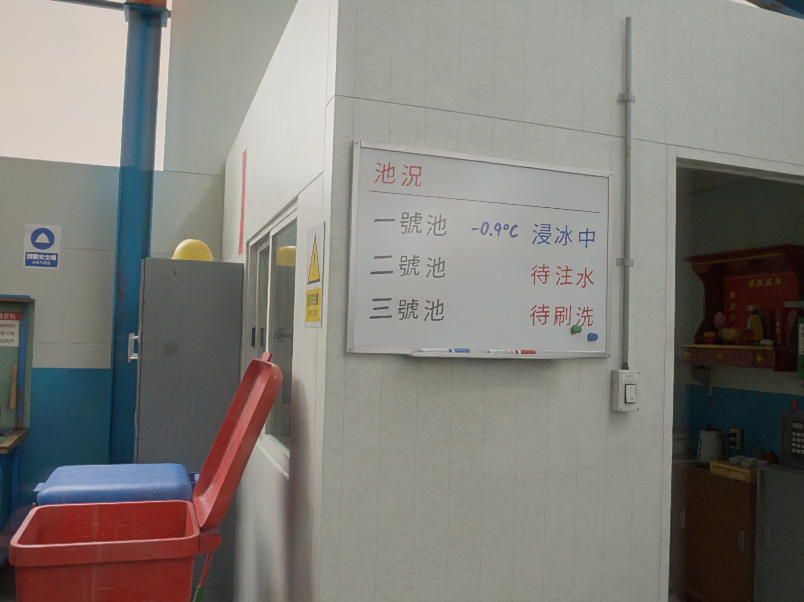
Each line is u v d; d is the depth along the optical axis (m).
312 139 2.070
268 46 4.882
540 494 2.002
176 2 4.678
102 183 4.498
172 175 4.646
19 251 4.324
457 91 1.947
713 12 2.266
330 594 1.791
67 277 4.415
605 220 2.084
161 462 3.359
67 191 4.426
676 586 3.984
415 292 1.875
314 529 1.851
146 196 4.347
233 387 3.483
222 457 2.432
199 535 2.006
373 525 1.834
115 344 4.265
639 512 2.115
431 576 1.885
